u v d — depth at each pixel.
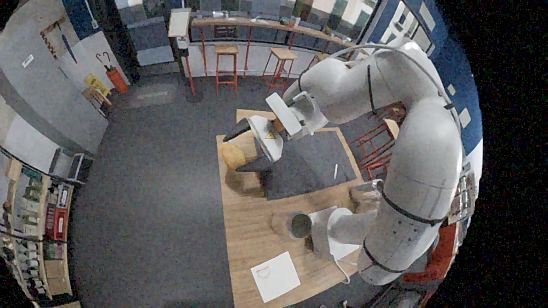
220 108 1.968
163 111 1.909
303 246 0.312
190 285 0.905
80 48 1.258
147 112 1.894
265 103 2.067
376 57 0.102
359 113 0.162
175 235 1.138
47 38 0.576
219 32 2.179
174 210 1.258
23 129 0.545
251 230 0.338
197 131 1.747
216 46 1.522
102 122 1.617
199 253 1.070
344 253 0.235
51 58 0.611
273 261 0.294
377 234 0.087
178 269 0.975
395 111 1.682
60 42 0.833
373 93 0.122
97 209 1.155
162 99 2.032
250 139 0.485
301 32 1.429
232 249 0.312
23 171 0.492
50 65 0.628
